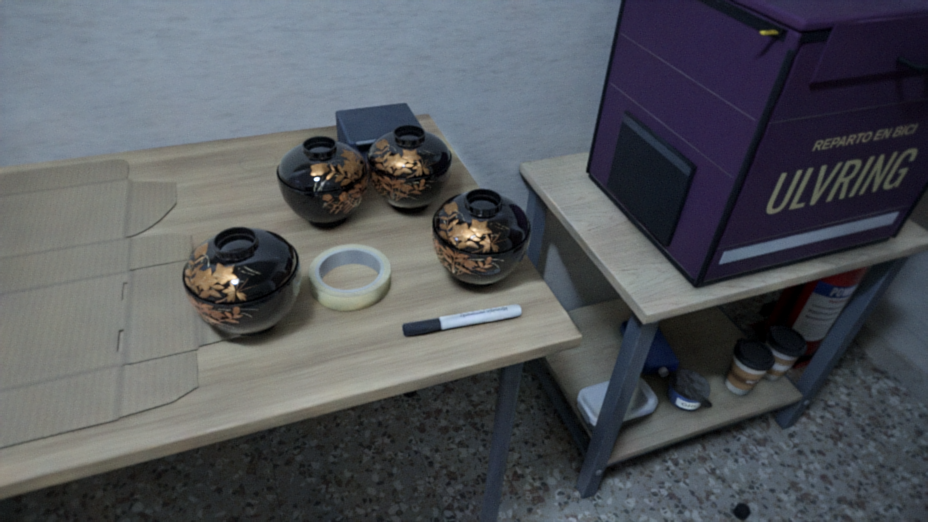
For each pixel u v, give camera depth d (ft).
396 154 2.642
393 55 3.416
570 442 4.822
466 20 3.437
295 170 2.530
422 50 3.458
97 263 2.499
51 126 3.027
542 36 3.669
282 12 3.071
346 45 3.288
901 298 5.327
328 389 2.069
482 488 4.485
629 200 3.597
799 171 2.904
